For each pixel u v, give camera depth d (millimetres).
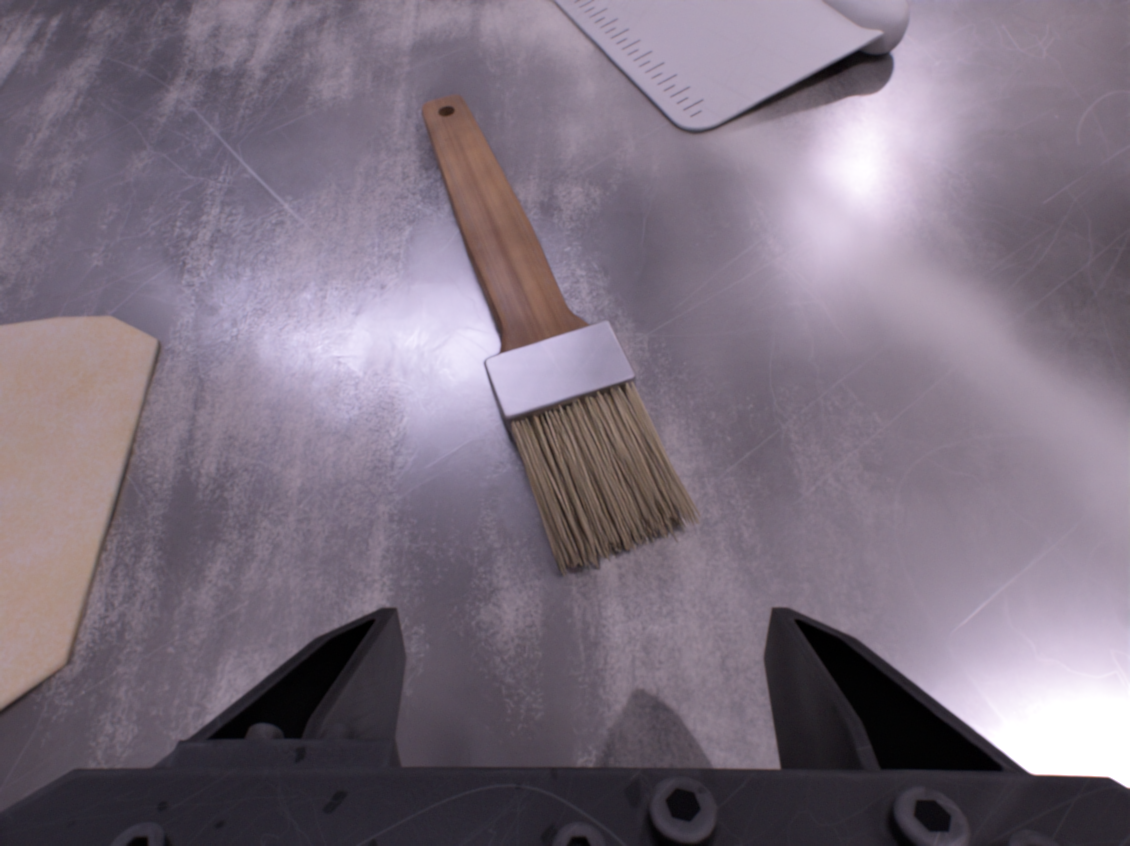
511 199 254
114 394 234
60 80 342
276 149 301
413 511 205
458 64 323
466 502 205
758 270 243
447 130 279
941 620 177
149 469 221
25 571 202
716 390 219
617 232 259
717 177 269
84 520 209
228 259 268
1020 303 226
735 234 253
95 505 212
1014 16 306
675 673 176
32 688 187
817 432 208
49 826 67
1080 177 253
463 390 227
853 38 286
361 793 69
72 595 197
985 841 64
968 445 202
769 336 228
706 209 261
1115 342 216
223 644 189
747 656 176
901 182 260
